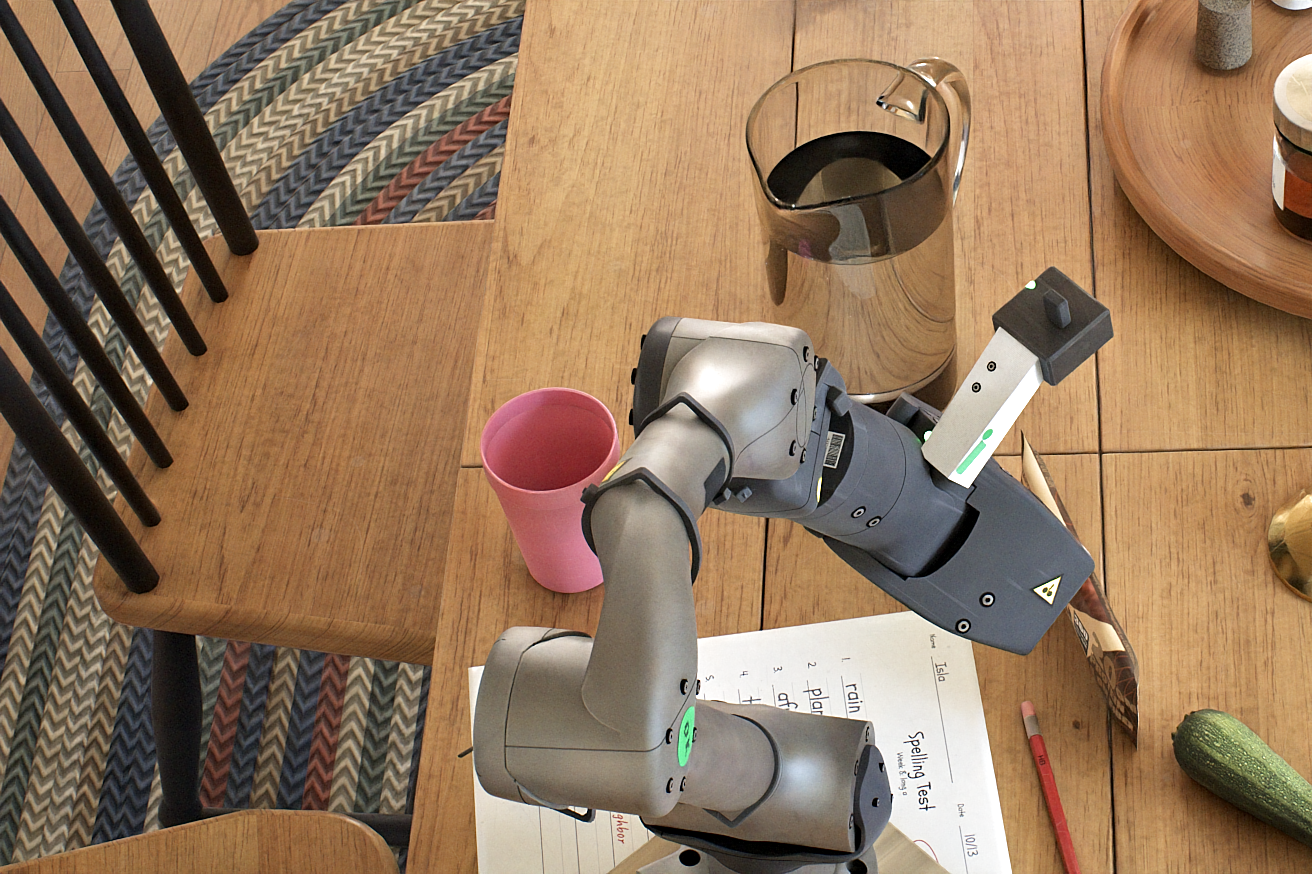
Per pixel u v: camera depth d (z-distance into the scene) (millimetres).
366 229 2379
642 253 1931
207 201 2331
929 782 1648
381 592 2133
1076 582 1562
